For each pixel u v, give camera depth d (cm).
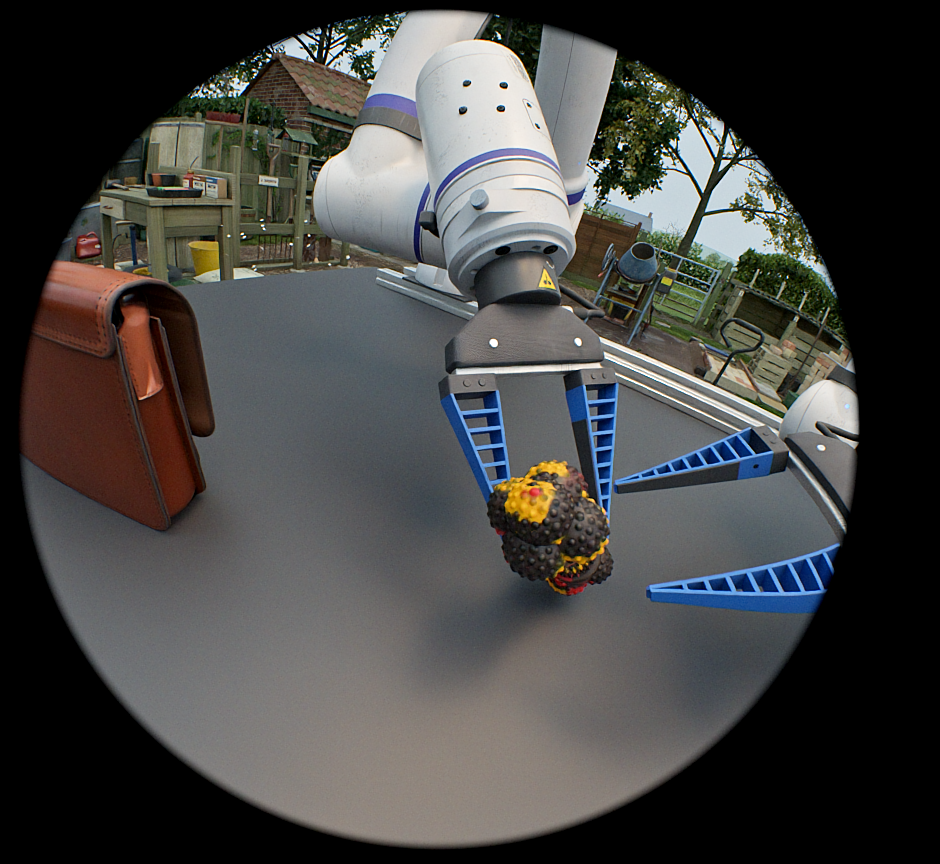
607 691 23.6
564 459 47.2
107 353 17.3
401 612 25.9
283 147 457.0
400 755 18.5
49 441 23.8
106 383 18.8
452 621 26.1
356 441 40.9
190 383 26.0
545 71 51.7
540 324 24.5
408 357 63.1
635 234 715.3
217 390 43.0
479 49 23.2
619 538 37.1
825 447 20.0
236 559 26.2
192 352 24.2
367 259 505.3
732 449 23.7
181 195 157.2
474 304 87.4
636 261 396.4
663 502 44.0
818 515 50.2
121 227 351.5
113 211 168.4
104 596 21.0
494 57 23.1
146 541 25.2
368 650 23.1
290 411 42.8
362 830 14.7
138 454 21.6
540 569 16.3
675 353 462.4
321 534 29.8
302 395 46.2
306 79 541.9
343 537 30.1
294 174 510.4
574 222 74.3
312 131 526.8
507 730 20.6
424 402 51.5
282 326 62.6
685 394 70.0
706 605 17.2
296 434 39.6
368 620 24.8
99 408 20.1
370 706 20.3
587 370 25.4
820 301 580.1
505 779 18.3
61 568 21.1
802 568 15.8
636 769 19.2
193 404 27.2
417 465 39.8
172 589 23.0
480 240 22.6
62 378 19.6
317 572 27.0
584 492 17.4
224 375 46.1
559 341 24.7
